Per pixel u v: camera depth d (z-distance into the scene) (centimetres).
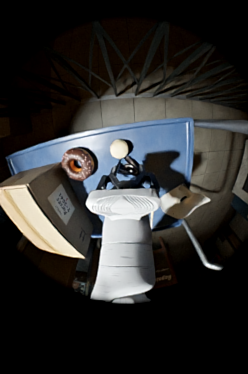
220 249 165.6
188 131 27.9
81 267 226.6
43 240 22.7
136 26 54.2
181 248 181.2
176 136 28.7
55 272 90.2
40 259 102.4
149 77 75.8
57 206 23.2
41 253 113.3
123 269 6.7
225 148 100.1
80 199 35.2
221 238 164.6
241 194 99.4
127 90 79.5
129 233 10.2
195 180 112.6
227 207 141.6
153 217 39.6
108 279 5.9
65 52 61.2
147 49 65.5
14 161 29.2
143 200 10.2
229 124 14.2
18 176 23.4
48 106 72.9
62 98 78.2
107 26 53.0
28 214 17.9
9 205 17.4
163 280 87.6
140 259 7.8
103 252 9.1
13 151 91.2
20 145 89.6
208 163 105.7
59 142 27.7
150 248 9.7
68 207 27.8
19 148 90.7
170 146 29.7
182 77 75.0
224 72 68.1
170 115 87.6
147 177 23.8
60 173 28.3
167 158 30.9
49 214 19.5
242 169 101.4
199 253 24.1
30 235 22.3
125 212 11.0
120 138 28.4
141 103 83.8
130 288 5.0
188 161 30.9
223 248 155.8
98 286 5.3
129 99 82.3
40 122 83.7
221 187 120.9
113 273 6.4
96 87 77.4
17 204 16.9
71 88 75.8
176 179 33.6
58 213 22.7
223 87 75.3
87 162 26.6
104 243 10.1
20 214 18.2
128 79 76.2
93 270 79.6
